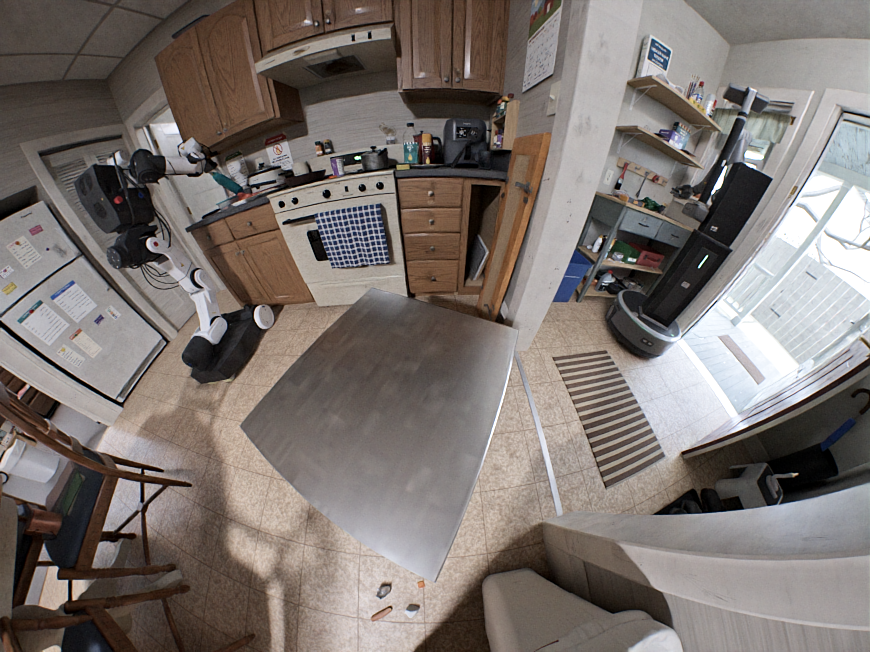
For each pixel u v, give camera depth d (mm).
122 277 621
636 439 738
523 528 553
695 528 142
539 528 545
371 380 460
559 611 189
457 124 802
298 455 321
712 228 520
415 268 1243
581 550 327
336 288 1265
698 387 892
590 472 674
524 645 126
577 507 580
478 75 618
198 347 740
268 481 609
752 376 855
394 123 974
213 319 879
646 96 549
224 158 846
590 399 928
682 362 1062
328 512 256
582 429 821
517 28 369
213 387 890
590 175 462
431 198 922
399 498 288
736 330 1351
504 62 562
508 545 513
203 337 787
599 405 898
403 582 421
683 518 190
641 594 138
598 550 276
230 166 909
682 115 533
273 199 769
